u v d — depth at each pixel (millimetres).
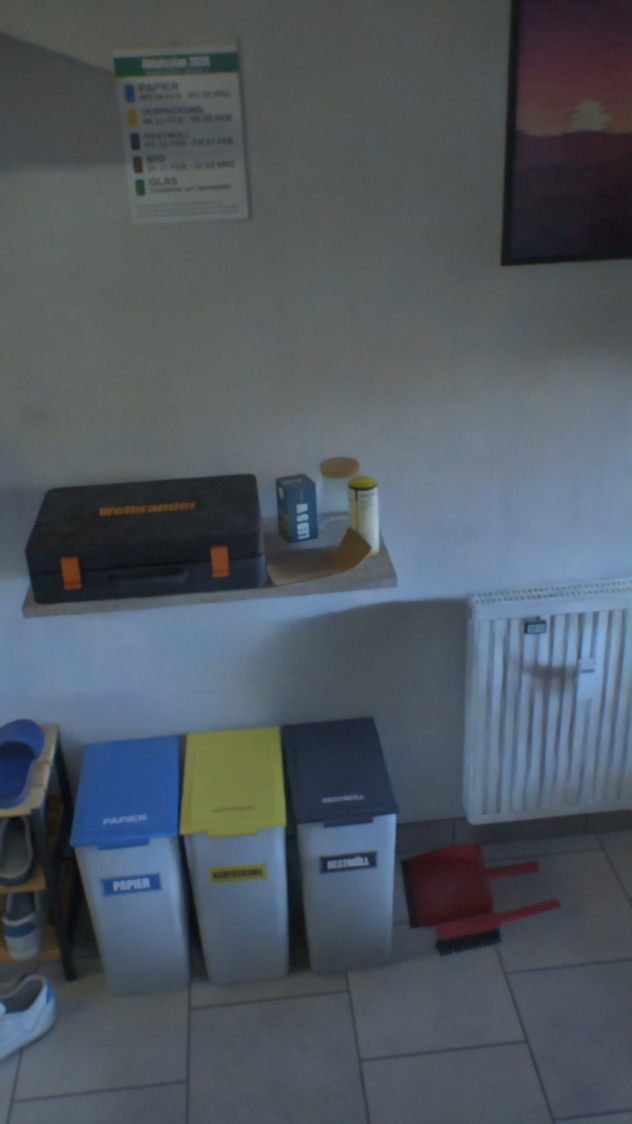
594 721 2320
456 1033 2081
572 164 1865
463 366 2022
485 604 2159
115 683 2263
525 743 2328
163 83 1742
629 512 2205
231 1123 1924
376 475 2106
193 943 2321
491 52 1776
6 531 2078
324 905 2129
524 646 2211
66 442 2008
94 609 1819
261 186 1835
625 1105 1925
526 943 2283
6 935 2144
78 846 1981
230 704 2318
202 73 1741
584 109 1825
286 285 1917
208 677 2281
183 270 1886
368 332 1972
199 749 2231
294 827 2317
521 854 2537
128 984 2178
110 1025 2131
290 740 2250
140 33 1709
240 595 1836
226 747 2234
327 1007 2150
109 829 2008
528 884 2445
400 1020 2114
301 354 1978
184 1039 2094
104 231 1842
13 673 2225
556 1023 2093
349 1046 2063
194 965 2265
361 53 1756
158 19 1703
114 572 1793
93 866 2014
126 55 1717
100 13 1690
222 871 2056
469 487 2140
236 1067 2030
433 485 2129
